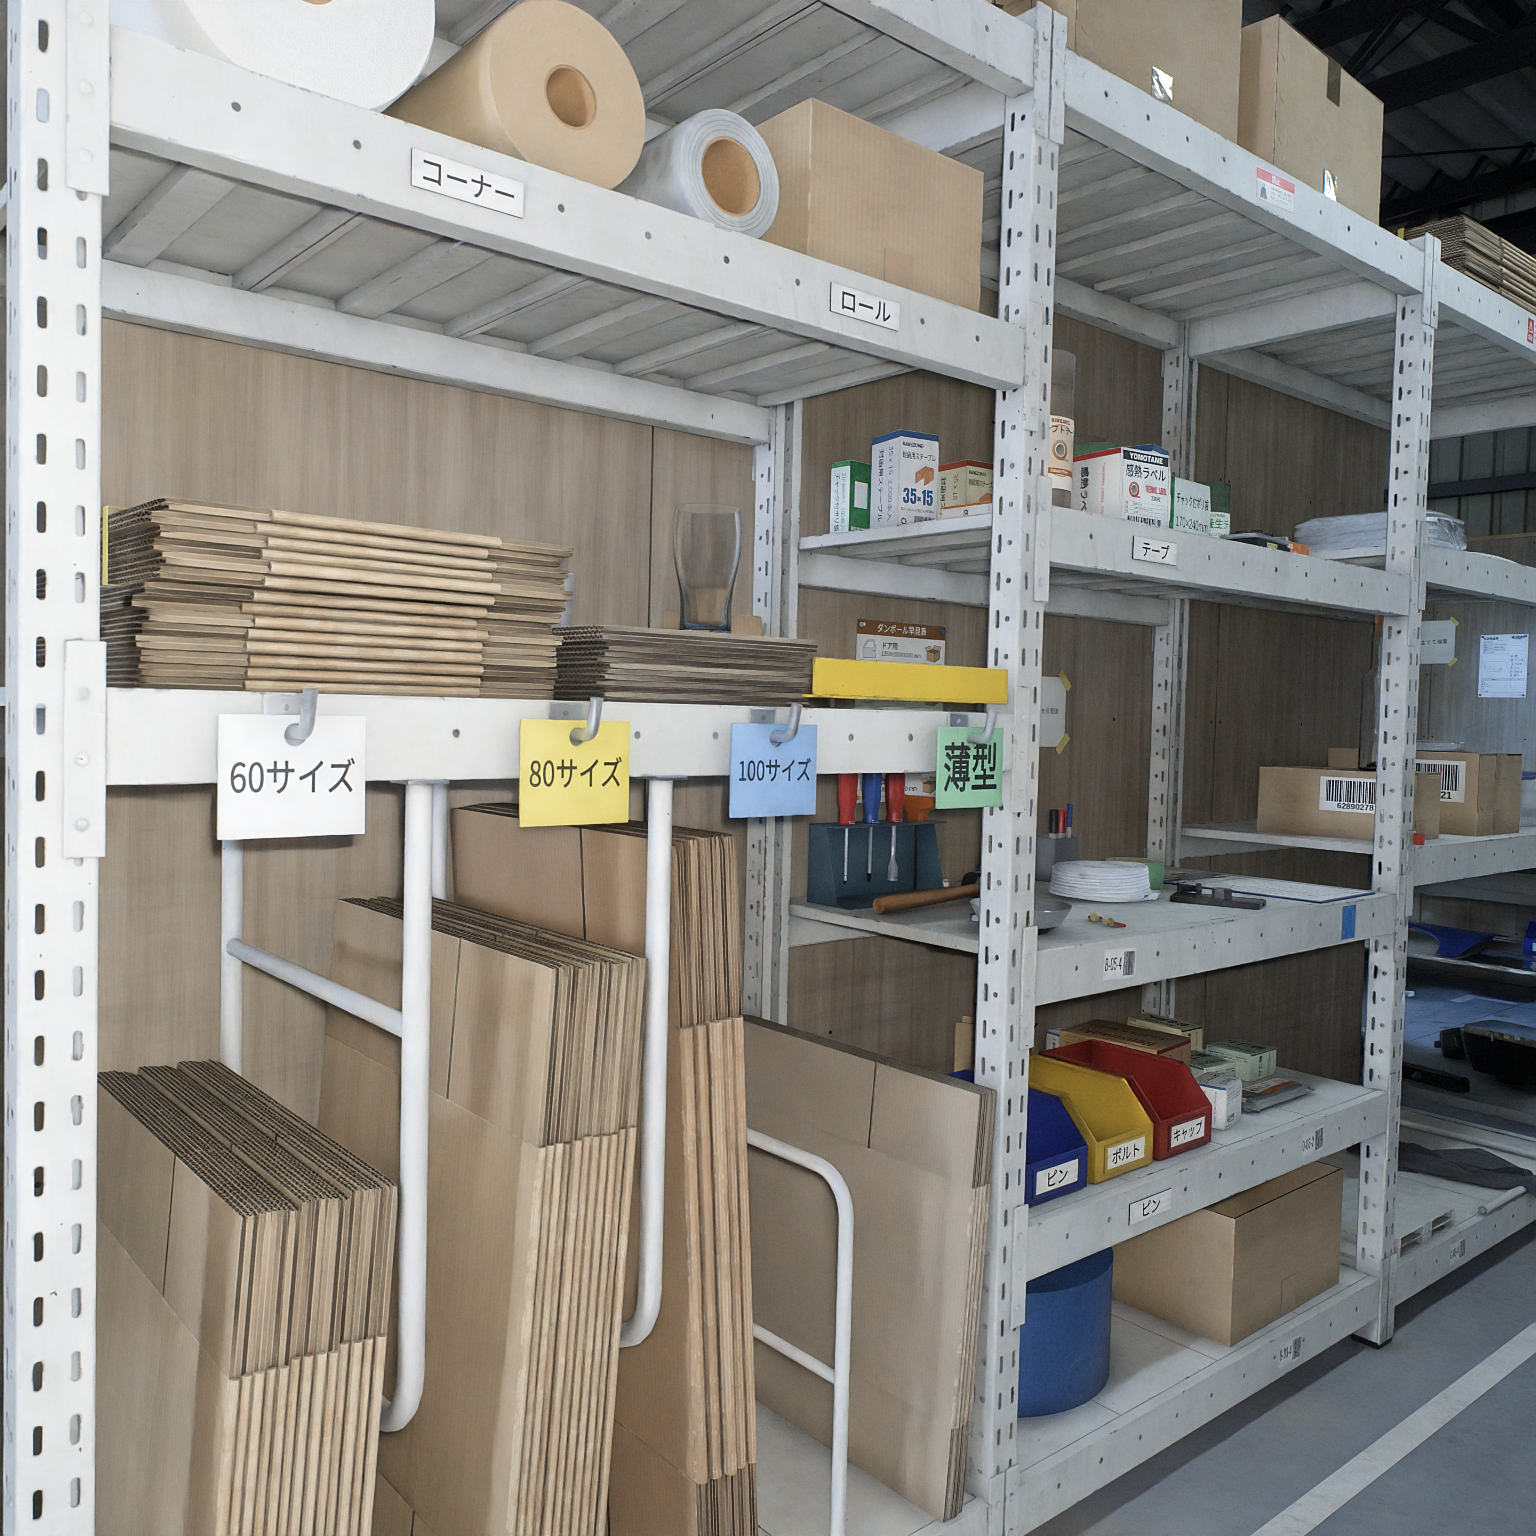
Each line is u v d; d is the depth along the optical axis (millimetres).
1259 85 2111
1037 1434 1907
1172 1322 2269
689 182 1355
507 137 1219
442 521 1819
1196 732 3089
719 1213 1418
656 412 1929
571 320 1689
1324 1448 2140
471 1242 1349
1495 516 6289
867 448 2346
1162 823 2899
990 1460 1737
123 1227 1341
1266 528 3254
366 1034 1578
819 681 1469
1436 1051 4072
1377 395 3437
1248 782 3253
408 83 1153
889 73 1784
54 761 972
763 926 2092
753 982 2112
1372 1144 2491
